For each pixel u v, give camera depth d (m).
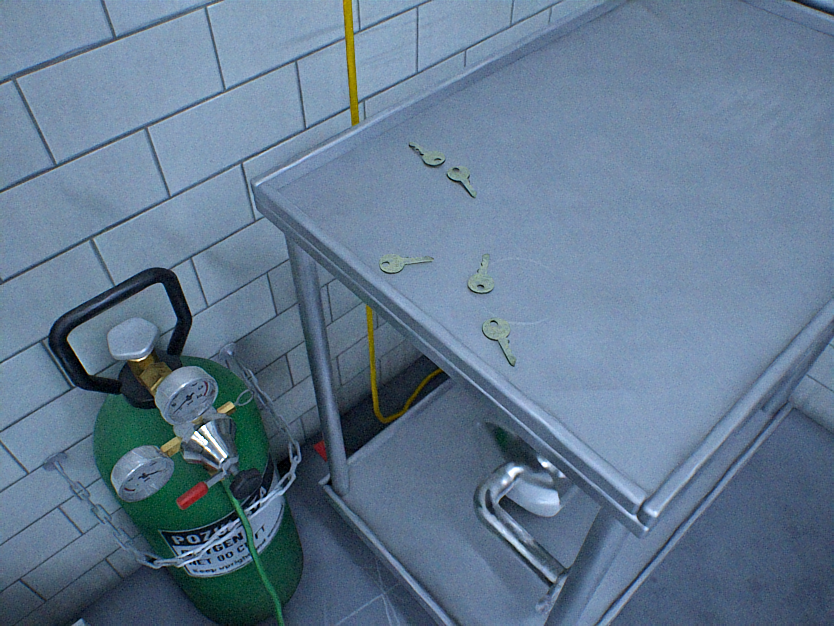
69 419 0.916
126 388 0.769
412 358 1.518
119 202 0.780
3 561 0.983
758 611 1.193
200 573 0.972
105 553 1.142
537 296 0.593
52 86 0.657
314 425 1.385
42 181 0.704
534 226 0.649
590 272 0.612
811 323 0.550
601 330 0.569
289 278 1.066
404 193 0.679
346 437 1.410
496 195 0.678
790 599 1.207
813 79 0.813
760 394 0.506
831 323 0.558
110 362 0.909
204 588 1.024
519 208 0.666
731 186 0.688
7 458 0.880
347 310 1.230
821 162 0.712
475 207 0.666
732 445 1.210
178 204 0.839
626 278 0.607
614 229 0.647
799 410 1.453
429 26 0.965
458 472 1.175
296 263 0.729
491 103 0.779
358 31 0.881
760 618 1.186
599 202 0.672
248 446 0.849
